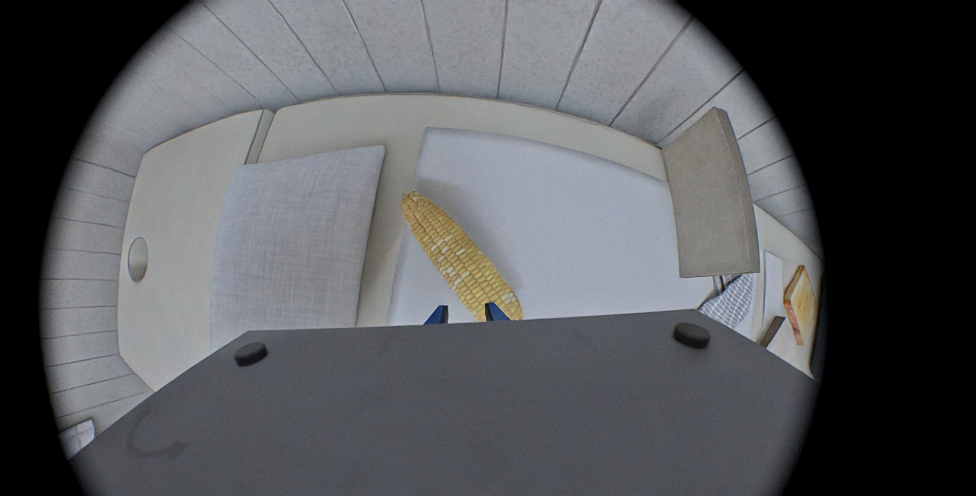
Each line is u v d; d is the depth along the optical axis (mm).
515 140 248
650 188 225
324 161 225
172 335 356
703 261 183
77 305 355
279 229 219
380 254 281
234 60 219
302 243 219
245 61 228
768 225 187
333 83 310
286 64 253
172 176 344
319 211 218
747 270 124
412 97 266
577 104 268
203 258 329
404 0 156
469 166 258
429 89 316
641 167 227
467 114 255
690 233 198
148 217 364
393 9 169
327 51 236
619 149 230
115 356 515
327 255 223
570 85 237
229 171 313
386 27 197
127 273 395
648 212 229
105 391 463
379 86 318
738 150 113
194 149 329
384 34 209
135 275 409
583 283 248
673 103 182
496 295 218
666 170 218
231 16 137
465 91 308
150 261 365
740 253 131
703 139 143
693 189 180
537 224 252
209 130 321
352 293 243
